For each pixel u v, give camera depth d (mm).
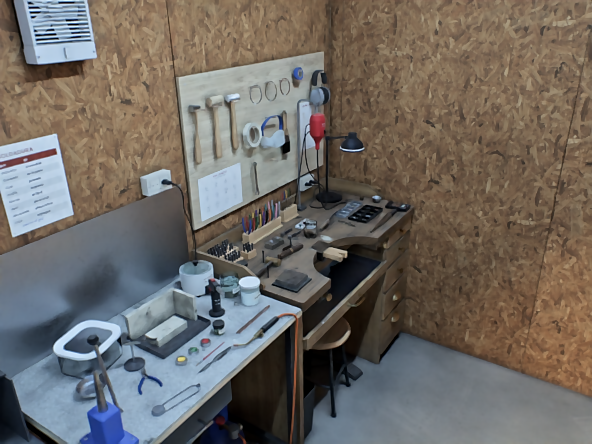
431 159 2818
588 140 2369
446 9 2509
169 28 1923
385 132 2913
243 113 2361
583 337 2701
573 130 2389
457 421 2639
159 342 1785
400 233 2847
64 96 1625
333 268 2772
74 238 1757
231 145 2336
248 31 2299
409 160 2892
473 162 2696
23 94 1517
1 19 1425
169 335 1821
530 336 2862
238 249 2400
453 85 2615
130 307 2035
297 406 2263
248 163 2472
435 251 3002
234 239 2502
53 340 1773
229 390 1743
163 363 1720
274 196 2758
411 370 2999
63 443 1434
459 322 3080
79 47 1569
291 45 2599
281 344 2179
